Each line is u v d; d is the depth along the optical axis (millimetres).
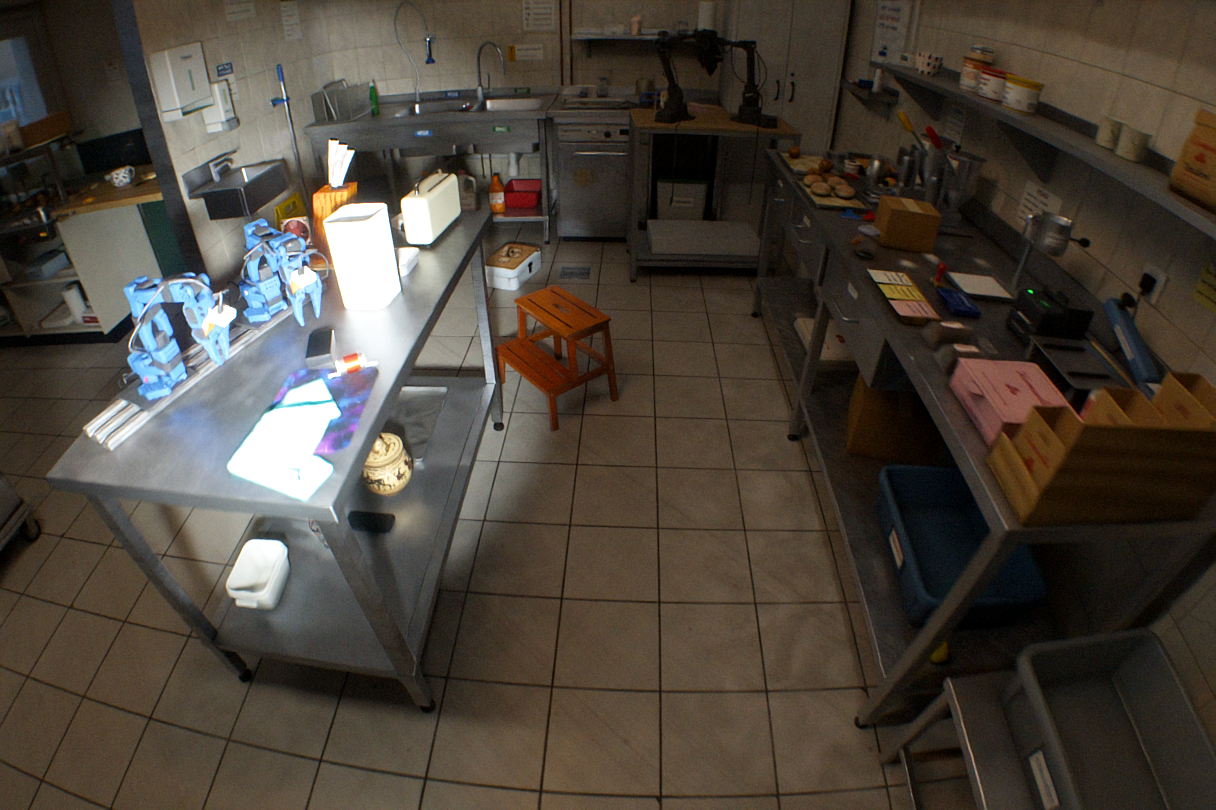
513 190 4028
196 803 1201
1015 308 1305
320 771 1321
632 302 3225
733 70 2952
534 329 3005
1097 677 1017
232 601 1451
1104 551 1275
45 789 1128
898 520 1499
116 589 1700
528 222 4181
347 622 1428
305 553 1596
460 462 1903
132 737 1309
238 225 2848
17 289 2806
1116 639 937
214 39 2349
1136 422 821
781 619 1715
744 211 3793
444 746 1406
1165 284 1070
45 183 2340
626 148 3393
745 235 3383
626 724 1469
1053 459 787
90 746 1260
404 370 1180
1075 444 720
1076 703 982
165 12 1966
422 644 1412
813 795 1295
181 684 1465
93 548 1828
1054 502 799
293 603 1461
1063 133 1221
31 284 2686
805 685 1541
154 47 1962
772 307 2717
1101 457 734
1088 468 750
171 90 2041
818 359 2087
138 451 960
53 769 1179
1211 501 847
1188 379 804
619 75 3652
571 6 3339
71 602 1632
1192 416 740
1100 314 1296
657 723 1470
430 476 1851
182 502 901
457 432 2017
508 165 3745
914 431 1797
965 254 1698
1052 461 789
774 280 2943
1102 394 819
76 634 1539
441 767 1360
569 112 3256
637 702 1519
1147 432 698
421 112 3678
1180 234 1008
